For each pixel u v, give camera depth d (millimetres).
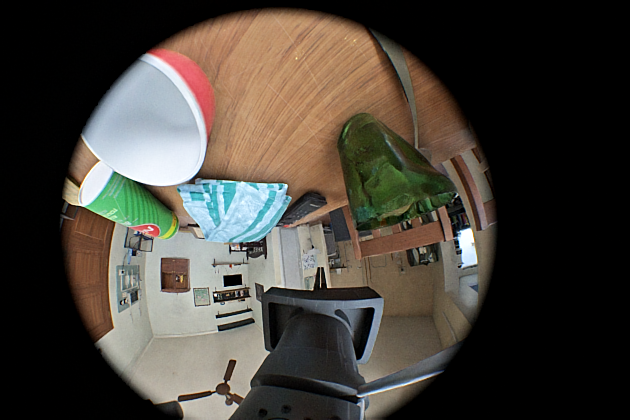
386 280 2013
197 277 2399
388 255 2091
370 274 2375
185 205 125
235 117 64
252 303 2937
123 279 807
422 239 216
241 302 2774
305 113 66
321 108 61
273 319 88
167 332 1386
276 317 91
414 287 1387
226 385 546
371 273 2386
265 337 79
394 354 664
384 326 1424
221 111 57
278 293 86
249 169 128
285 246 2535
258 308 2596
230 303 2544
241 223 150
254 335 2145
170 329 1470
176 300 1869
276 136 88
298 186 174
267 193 134
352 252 2953
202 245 2724
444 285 597
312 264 2824
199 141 58
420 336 624
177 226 188
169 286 1876
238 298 2731
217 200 126
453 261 543
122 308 591
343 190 190
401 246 283
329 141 93
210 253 2801
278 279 2112
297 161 122
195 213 144
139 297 1094
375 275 2284
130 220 76
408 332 889
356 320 65
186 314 1886
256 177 144
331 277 3413
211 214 148
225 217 137
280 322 89
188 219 1942
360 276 2629
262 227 171
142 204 88
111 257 627
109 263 571
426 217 1057
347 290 77
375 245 376
